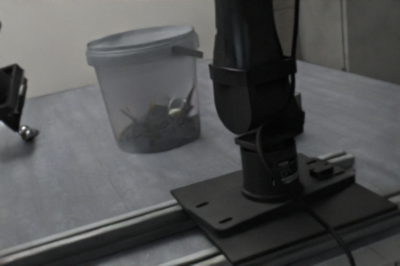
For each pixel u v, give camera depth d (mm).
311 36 1686
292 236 509
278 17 1711
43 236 662
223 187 636
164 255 578
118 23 1466
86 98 1338
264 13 524
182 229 620
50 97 1410
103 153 924
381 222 555
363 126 863
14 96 935
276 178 481
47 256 570
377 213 529
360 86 1084
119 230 592
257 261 517
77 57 1450
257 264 514
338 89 1086
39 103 1362
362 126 864
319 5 1601
